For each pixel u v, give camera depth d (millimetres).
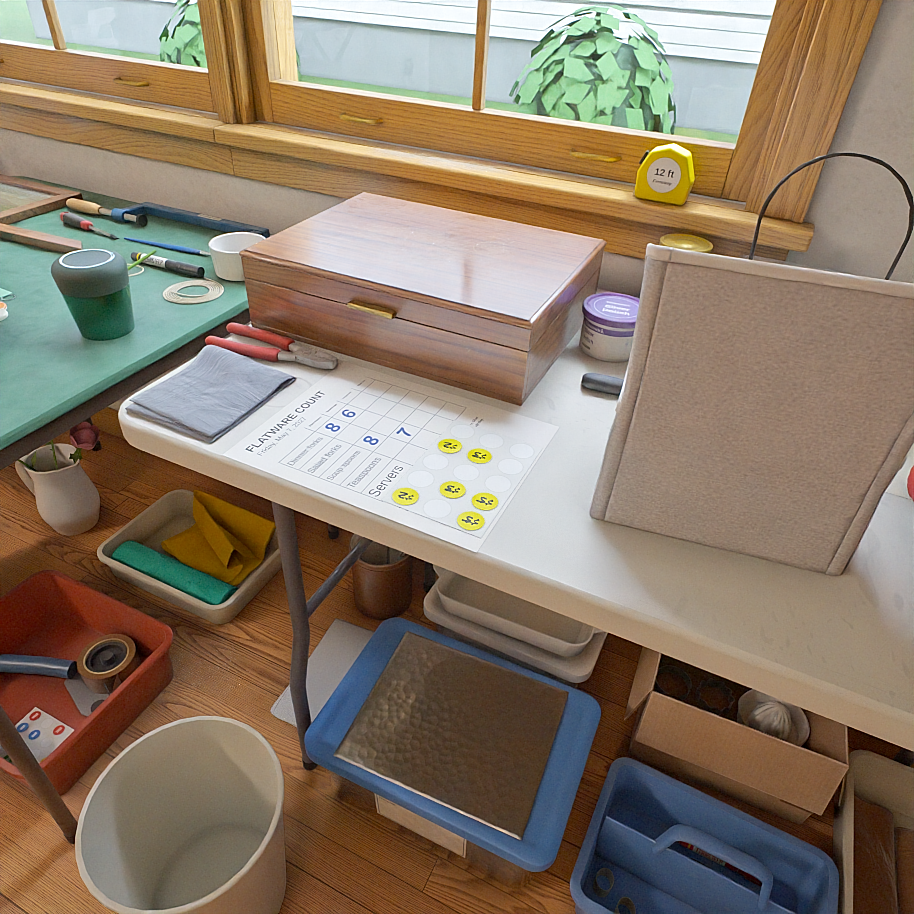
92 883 773
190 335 930
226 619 1400
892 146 798
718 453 538
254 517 1539
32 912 987
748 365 489
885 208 834
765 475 536
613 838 1027
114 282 859
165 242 1182
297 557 890
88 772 1152
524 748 1037
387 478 649
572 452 696
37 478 1477
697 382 508
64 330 916
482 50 975
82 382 815
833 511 536
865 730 490
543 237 895
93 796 852
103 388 825
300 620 961
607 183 978
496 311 711
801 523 552
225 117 1168
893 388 467
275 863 892
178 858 1045
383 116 1087
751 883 1057
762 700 1303
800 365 477
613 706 1295
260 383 757
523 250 854
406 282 760
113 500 1693
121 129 1283
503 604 1291
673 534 598
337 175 1132
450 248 849
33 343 884
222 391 740
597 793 1161
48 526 1611
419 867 1057
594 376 785
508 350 726
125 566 1430
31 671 1262
